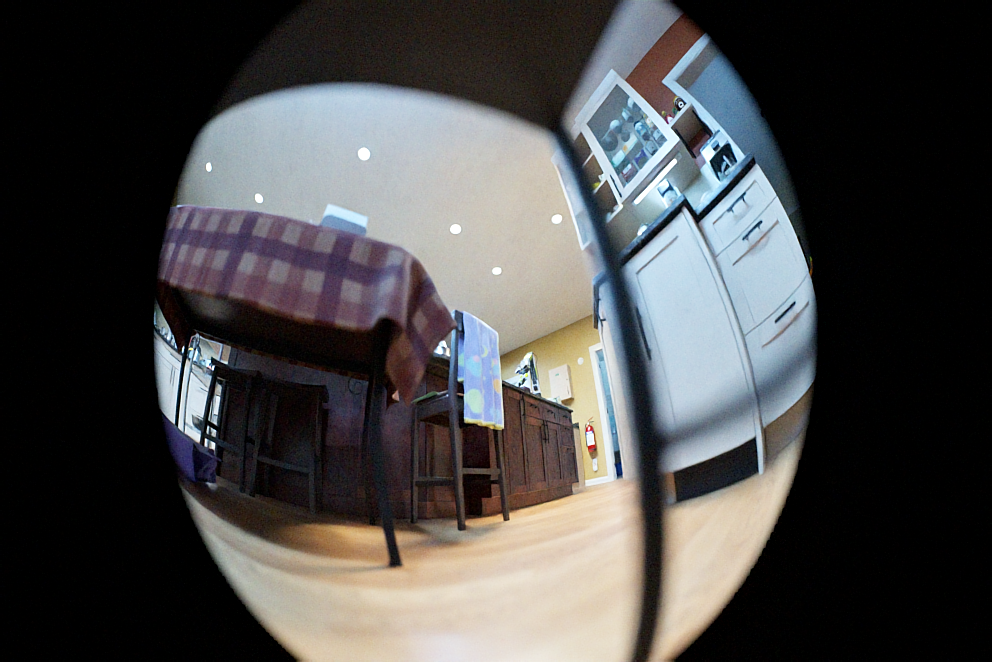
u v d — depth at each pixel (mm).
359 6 101
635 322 126
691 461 677
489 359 1623
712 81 1364
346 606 254
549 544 697
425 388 1904
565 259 3854
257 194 2323
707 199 790
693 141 1205
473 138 2366
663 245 907
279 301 526
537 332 5591
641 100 1278
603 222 154
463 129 2281
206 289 411
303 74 132
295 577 283
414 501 1360
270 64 106
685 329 797
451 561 594
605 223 154
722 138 757
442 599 347
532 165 2635
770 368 52
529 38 143
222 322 939
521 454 2212
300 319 542
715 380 659
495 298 4560
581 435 4562
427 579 445
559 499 2407
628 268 141
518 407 2389
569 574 414
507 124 2259
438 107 2076
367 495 1135
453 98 183
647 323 951
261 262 525
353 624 208
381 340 761
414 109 2060
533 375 2951
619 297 134
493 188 2863
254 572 206
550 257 3813
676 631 111
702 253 740
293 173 2292
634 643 69
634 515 103
